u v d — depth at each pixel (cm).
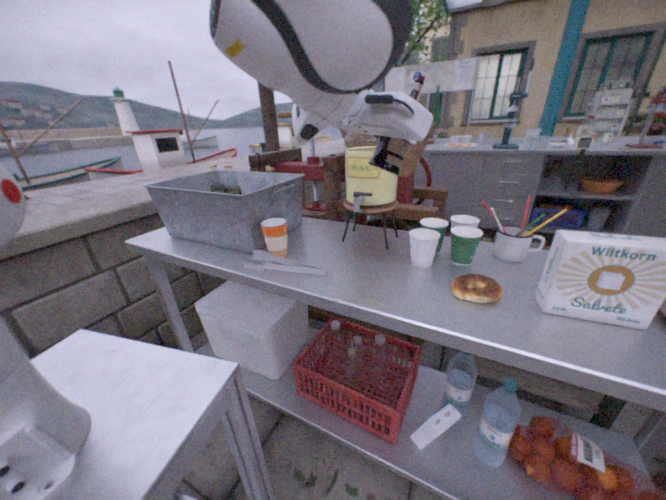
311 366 110.3
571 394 107.3
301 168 138.3
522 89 709.5
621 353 44.8
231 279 77.2
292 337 114.5
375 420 86.4
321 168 133.0
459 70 281.9
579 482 72.9
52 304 103.6
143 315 135.3
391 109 34.2
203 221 87.2
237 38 26.0
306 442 107.4
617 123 356.1
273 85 31.2
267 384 109.6
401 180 113.7
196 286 160.3
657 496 66.0
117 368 46.9
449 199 280.9
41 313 101.2
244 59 27.9
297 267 72.0
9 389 29.3
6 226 24.7
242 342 107.7
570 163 273.3
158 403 40.6
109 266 118.7
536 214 265.6
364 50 20.3
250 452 53.0
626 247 45.0
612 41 615.5
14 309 95.4
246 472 56.7
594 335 48.6
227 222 82.1
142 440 35.8
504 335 49.5
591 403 103.6
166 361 47.8
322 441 107.5
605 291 48.7
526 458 78.7
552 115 428.9
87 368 47.1
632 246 44.7
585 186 242.8
